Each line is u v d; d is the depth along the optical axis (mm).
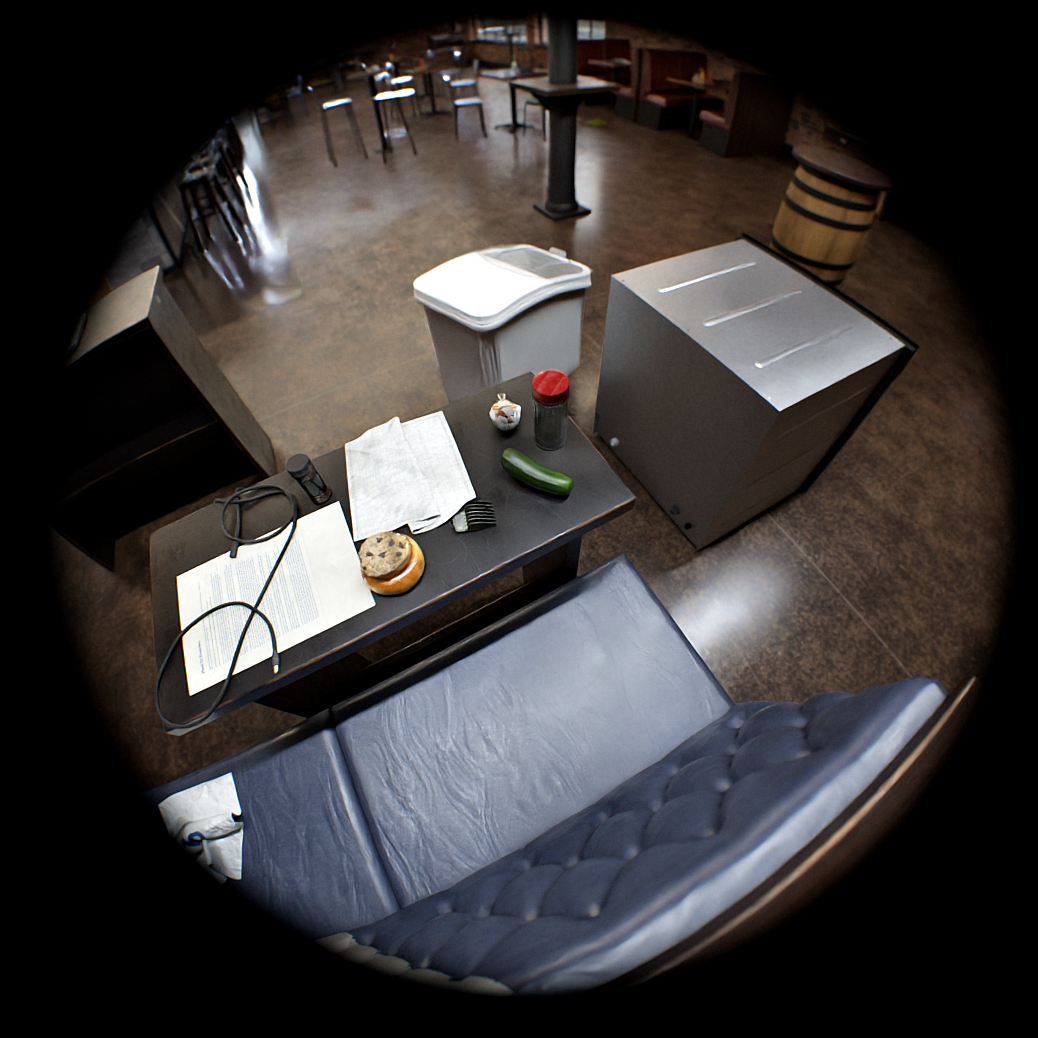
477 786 799
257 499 819
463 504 766
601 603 996
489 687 902
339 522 783
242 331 2967
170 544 767
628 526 1953
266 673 633
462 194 4183
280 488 817
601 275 3157
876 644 1603
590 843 577
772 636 1652
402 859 726
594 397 2424
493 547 745
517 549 742
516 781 800
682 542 1899
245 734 1496
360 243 3646
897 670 1538
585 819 684
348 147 5614
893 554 1820
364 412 2419
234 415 1862
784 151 5068
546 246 3443
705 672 903
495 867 660
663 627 960
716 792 517
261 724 1518
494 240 3537
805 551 1851
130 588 1839
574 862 577
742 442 1319
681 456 1642
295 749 832
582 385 2482
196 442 2066
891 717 396
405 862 723
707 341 1310
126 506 2079
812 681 1545
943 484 2024
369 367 2641
